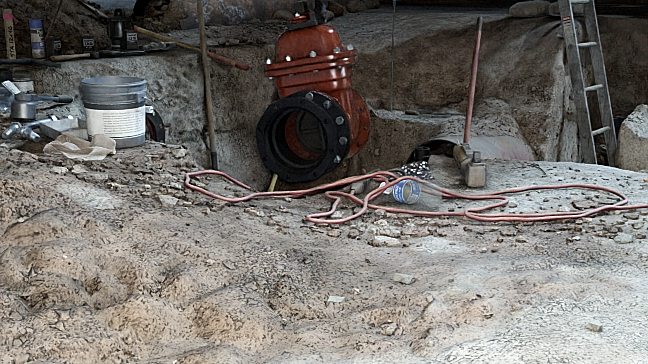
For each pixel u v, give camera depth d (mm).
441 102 5397
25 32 4475
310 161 3483
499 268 1550
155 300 1282
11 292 1251
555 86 4929
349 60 3449
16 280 1300
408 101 5362
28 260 1359
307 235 1700
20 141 2259
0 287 1285
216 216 1669
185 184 1883
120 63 4193
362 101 3690
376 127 5072
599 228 1795
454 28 5749
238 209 1808
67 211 1525
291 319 1332
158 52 4606
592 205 1947
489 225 1858
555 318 1219
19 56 4179
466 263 1578
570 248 1683
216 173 2122
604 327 1177
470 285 1437
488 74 5240
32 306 1266
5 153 1752
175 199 1692
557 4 5390
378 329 1281
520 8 5601
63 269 1331
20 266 1329
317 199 2051
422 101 5447
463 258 1627
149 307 1259
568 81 5116
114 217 1536
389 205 1993
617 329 1168
